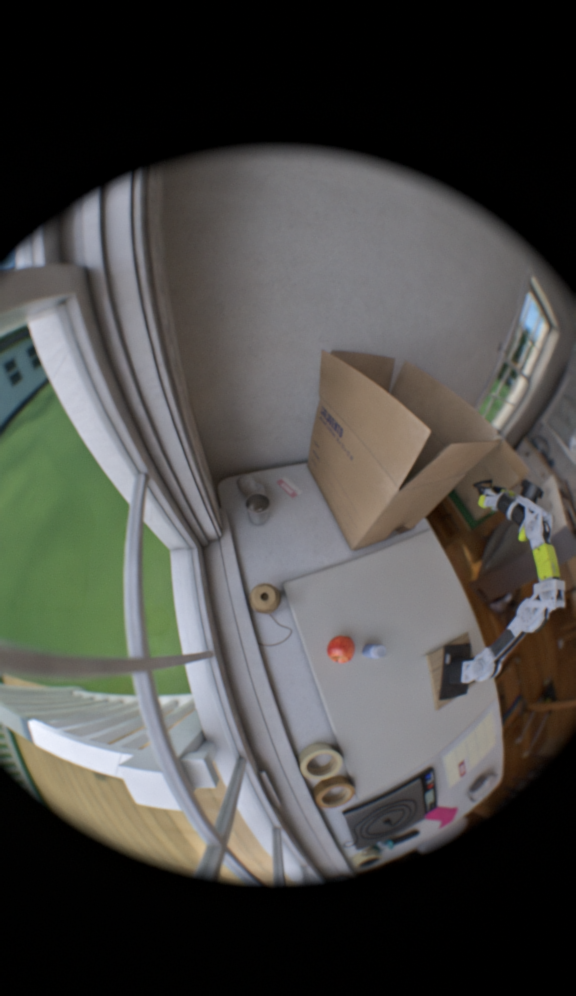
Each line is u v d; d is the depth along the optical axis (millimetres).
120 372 192
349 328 469
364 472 492
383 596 565
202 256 230
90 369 149
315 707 408
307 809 191
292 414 707
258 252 250
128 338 168
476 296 289
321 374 525
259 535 684
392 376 640
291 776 270
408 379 546
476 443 284
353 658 472
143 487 286
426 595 559
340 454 579
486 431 355
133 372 209
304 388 629
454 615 512
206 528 570
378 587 581
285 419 718
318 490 791
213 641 429
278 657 486
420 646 472
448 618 510
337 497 664
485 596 1186
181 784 84
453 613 516
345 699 409
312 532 694
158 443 310
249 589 588
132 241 64
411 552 643
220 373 517
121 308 132
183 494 435
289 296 369
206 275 277
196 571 509
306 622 530
